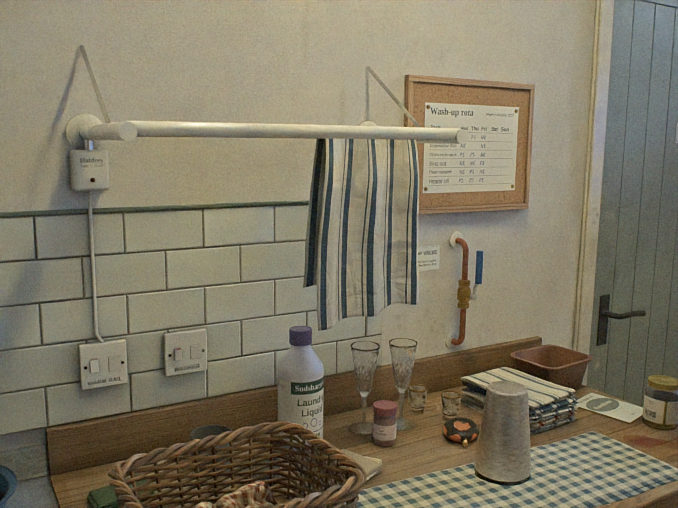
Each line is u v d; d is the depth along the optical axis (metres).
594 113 1.844
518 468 1.223
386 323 1.610
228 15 1.306
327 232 1.215
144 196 1.276
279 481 1.167
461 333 1.677
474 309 1.747
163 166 1.286
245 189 1.378
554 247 1.866
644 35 1.933
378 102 1.507
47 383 1.226
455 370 1.716
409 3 1.510
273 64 1.368
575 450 1.368
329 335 1.522
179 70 1.274
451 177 1.626
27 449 1.220
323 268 1.223
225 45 1.312
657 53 1.974
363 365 1.420
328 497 0.938
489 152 1.675
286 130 1.052
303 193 1.446
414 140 1.296
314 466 1.108
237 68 1.331
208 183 1.336
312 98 1.424
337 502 0.956
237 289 1.391
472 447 1.385
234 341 1.405
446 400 1.501
